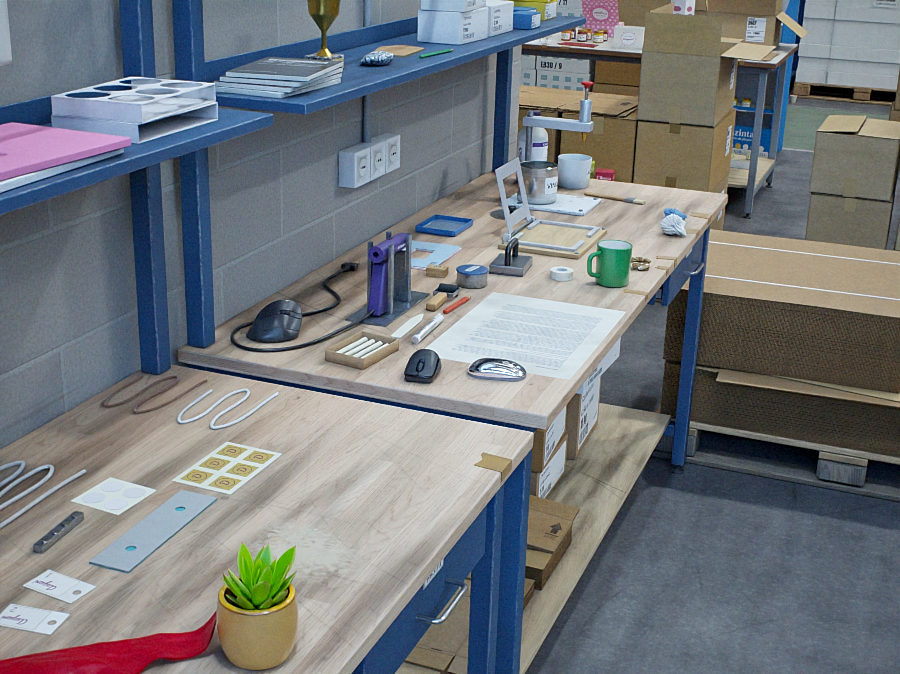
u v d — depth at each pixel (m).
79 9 1.946
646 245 3.088
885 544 3.525
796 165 8.410
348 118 2.905
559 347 2.388
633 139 5.557
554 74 9.100
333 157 2.863
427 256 2.942
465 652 2.590
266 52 2.436
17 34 1.824
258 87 2.145
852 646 3.040
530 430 2.145
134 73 2.017
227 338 2.384
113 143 1.628
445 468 1.882
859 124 5.320
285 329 2.370
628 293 2.719
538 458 3.210
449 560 1.851
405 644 1.725
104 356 2.151
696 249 3.527
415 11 3.171
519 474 2.159
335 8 2.392
